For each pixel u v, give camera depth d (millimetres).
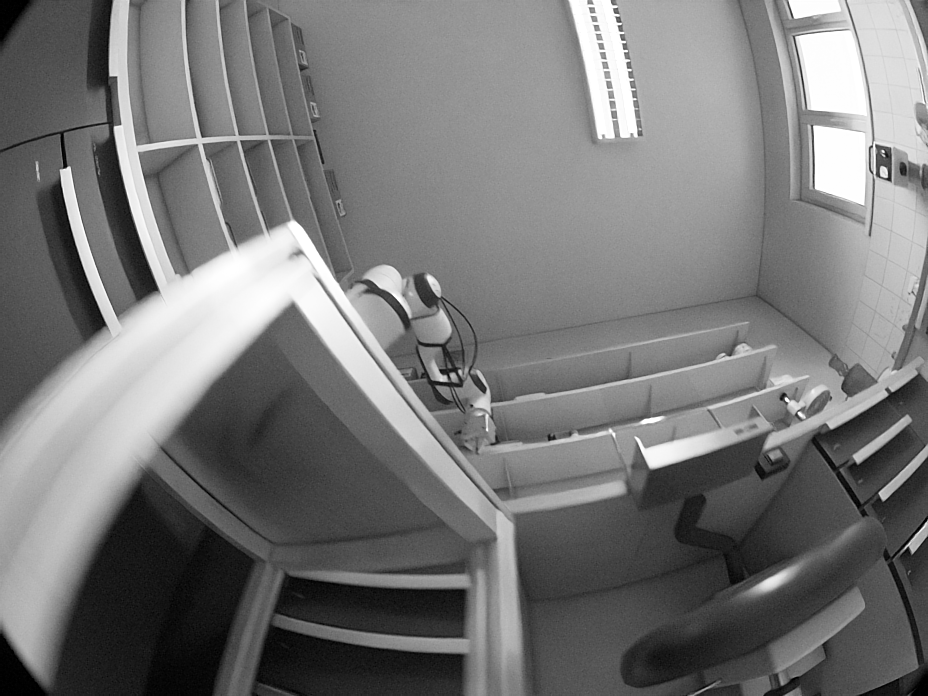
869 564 129
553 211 1916
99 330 306
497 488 1314
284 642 375
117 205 332
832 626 119
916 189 493
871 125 626
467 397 1183
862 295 1050
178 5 391
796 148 1325
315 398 279
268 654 347
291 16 1235
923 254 554
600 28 1314
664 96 1515
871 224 879
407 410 272
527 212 1923
